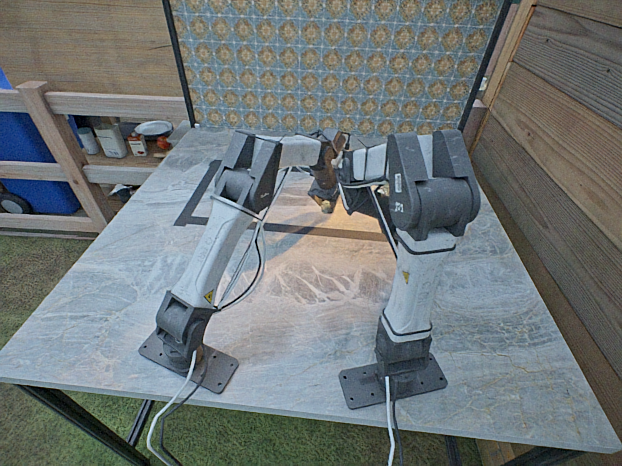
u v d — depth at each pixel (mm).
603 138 785
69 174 1677
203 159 1206
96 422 880
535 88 1043
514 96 1152
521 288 781
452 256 856
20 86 1383
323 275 797
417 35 1105
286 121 1363
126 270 795
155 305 721
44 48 1413
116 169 1677
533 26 1069
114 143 1826
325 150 724
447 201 374
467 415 566
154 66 1439
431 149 425
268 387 594
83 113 1468
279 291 758
